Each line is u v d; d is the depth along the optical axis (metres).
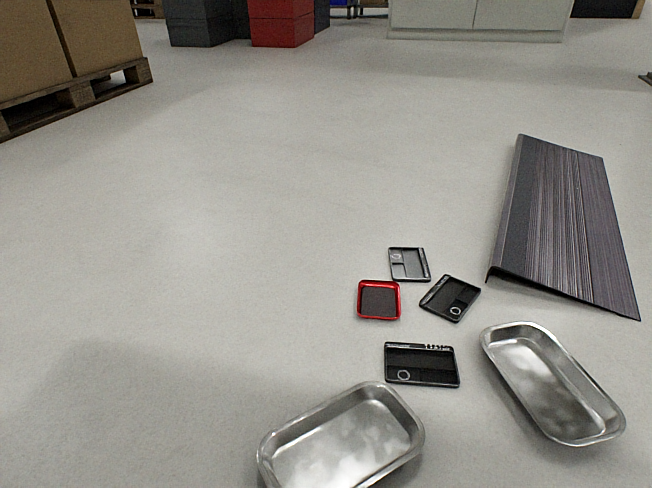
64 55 1.971
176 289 0.933
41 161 1.560
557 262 0.944
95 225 1.169
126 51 2.361
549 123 1.816
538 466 0.595
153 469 0.601
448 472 0.590
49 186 1.381
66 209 1.249
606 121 1.824
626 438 0.627
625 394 0.690
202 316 0.860
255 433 0.644
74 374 0.743
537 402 0.665
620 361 0.746
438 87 2.356
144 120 1.950
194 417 0.669
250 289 0.929
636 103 2.036
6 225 1.177
